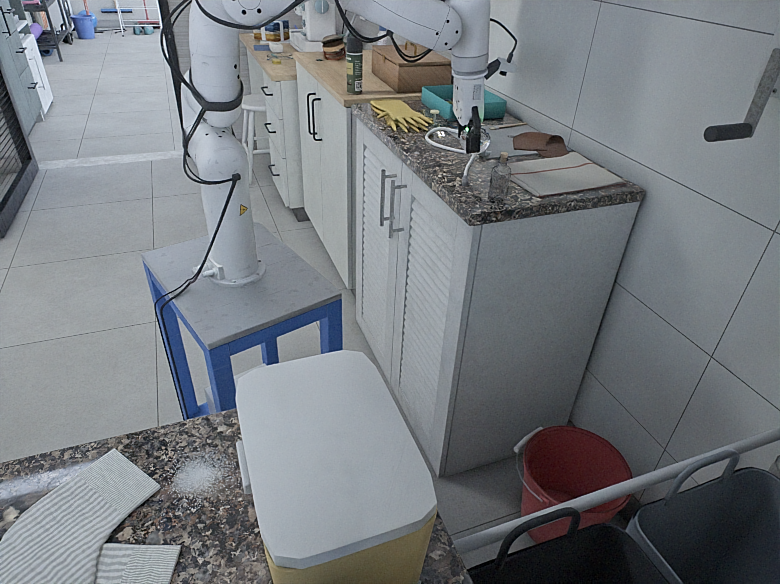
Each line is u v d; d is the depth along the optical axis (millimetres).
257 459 369
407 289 1540
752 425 1070
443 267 1285
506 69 1099
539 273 1236
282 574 324
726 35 985
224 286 1148
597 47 1287
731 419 1113
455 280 1219
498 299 1235
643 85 1179
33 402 1739
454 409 1407
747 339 1049
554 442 1456
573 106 1400
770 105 933
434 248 1312
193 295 1120
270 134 2845
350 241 2065
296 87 2462
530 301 1278
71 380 1828
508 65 1094
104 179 3207
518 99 1622
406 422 1733
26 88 3653
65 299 2205
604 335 1438
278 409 407
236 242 1109
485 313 1245
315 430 392
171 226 2758
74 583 403
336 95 1821
